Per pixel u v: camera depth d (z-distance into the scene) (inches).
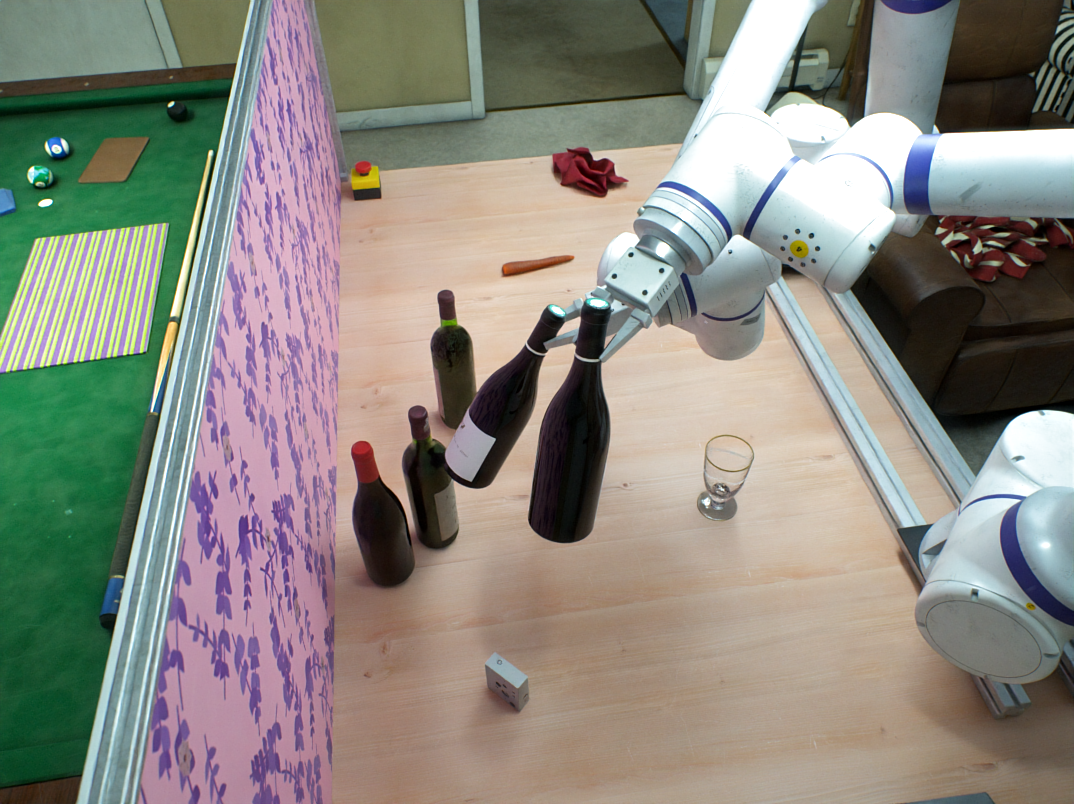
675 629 50.03
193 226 79.46
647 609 50.99
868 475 57.13
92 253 77.50
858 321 66.80
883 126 37.09
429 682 47.93
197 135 92.97
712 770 44.31
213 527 29.12
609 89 164.80
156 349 68.40
